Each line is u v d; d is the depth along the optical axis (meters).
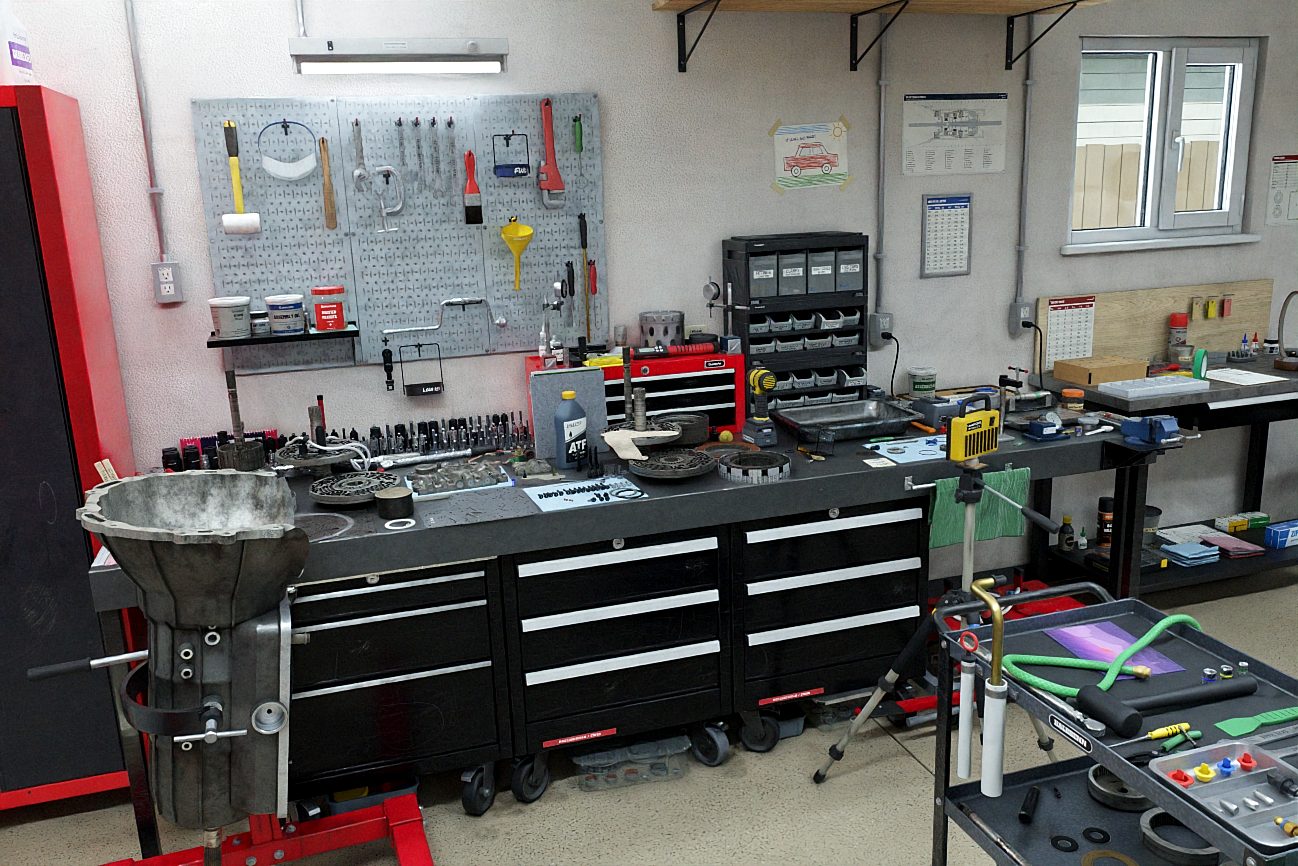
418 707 2.799
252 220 3.091
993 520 3.109
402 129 3.211
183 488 2.244
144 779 2.597
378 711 2.768
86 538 2.794
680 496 2.850
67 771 2.908
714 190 3.602
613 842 2.802
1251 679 1.772
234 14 3.045
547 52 3.335
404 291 3.341
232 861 2.558
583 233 3.446
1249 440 4.591
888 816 2.870
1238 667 1.826
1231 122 4.254
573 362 3.318
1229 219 4.322
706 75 3.508
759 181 3.645
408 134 3.243
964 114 3.828
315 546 2.578
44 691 2.844
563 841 2.814
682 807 2.946
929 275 3.916
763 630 3.074
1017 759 3.121
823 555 3.084
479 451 3.321
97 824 2.967
